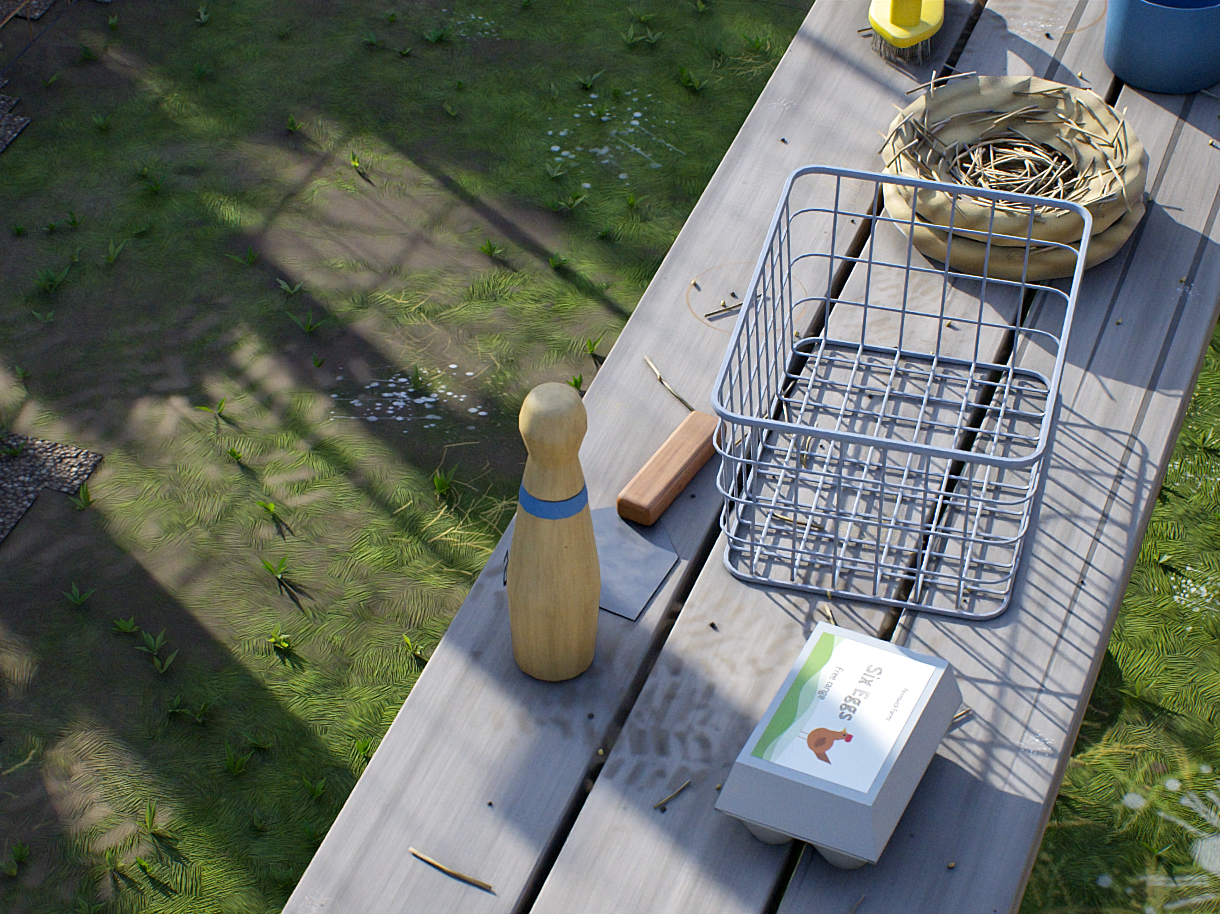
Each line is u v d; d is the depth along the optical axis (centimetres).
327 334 297.6
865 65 254.9
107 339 296.5
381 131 325.0
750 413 210.2
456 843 186.3
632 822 187.9
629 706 198.6
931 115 238.9
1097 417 219.1
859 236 236.8
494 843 186.4
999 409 219.1
